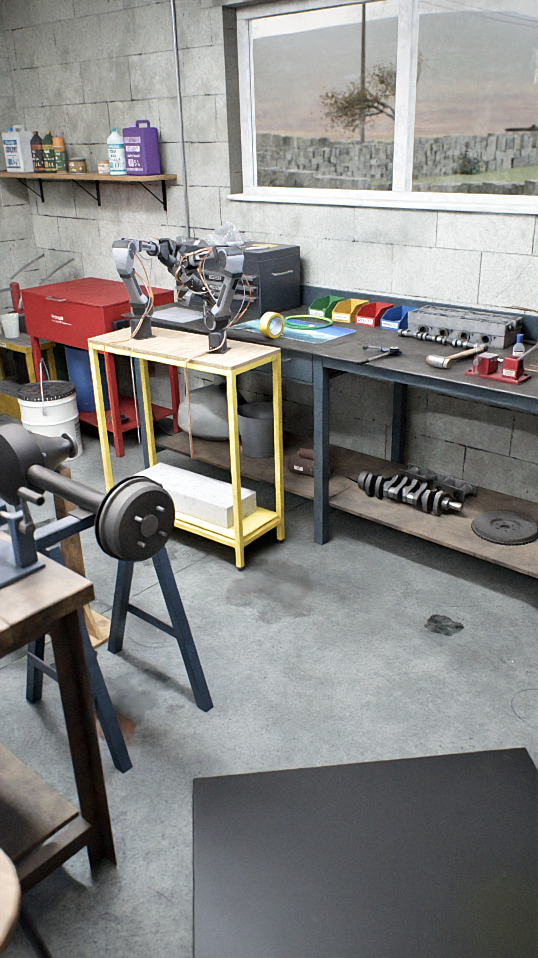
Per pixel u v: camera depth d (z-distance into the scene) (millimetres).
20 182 5293
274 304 3804
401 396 3703
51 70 4780
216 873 1941
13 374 5620
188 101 4125
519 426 3454
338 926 1805
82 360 4646
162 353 3140
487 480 3655
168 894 1914
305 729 2430
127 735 2424
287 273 3768
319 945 1764
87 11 4410
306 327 3479
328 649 2801
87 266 5181
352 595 3122
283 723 2457
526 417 3418
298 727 2439
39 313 4560
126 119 4481
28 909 1886
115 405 4387
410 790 2170
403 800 2138
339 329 3475
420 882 1905
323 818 2089
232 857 1983
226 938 1784
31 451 2428
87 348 4349
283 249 3751
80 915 1868
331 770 2245
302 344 3263
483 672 2663
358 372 3048
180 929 1829
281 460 3363
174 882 1944
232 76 3951
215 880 1923
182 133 4211
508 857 1964
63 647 1729
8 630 1502
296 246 3815
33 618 1543
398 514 3331
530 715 2464
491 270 3307
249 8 3805
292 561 3380
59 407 4344
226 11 3819
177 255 3512
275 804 2136
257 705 2537
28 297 4583
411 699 2546
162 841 2058
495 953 1737
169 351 3164
